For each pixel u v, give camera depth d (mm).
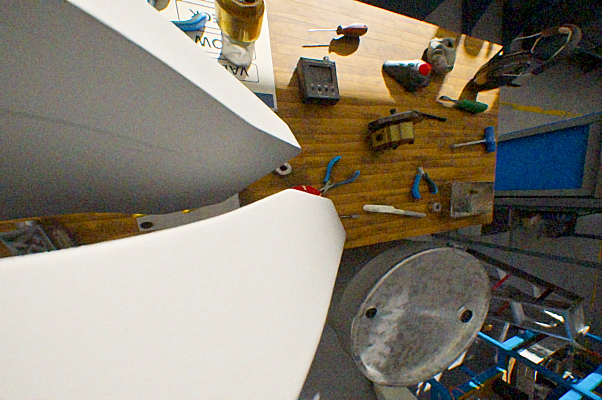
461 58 530
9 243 251
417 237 1762
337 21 402
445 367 665
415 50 476
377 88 453
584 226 2916
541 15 1795
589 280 3229
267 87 369
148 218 295
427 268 614
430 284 628
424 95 502
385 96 463
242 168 56
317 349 1538
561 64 2203
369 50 434
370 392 1798
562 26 406
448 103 533
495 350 2470
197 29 319
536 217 1271
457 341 716
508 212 1627
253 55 355
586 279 3182
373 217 494
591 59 2409
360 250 704
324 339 1549
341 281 638
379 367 594
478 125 585
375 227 500
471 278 699
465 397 1633
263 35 356
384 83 458
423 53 485
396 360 616
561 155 1085
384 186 494
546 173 1146
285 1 364
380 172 484
